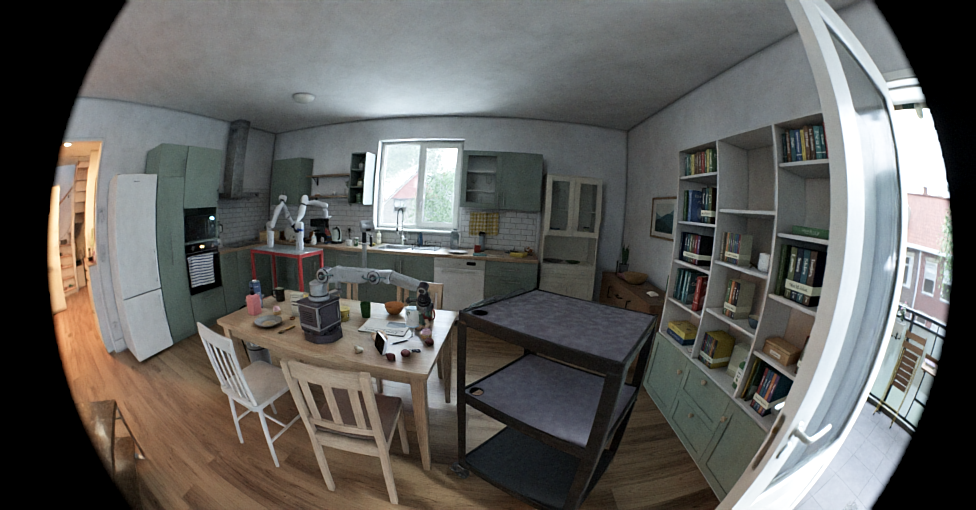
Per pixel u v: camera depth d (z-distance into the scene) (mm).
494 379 1365
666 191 2758
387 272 1362
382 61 2083
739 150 1435
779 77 964
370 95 2894
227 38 1007
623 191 3924
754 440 829
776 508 406
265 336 1253
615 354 856
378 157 3984
